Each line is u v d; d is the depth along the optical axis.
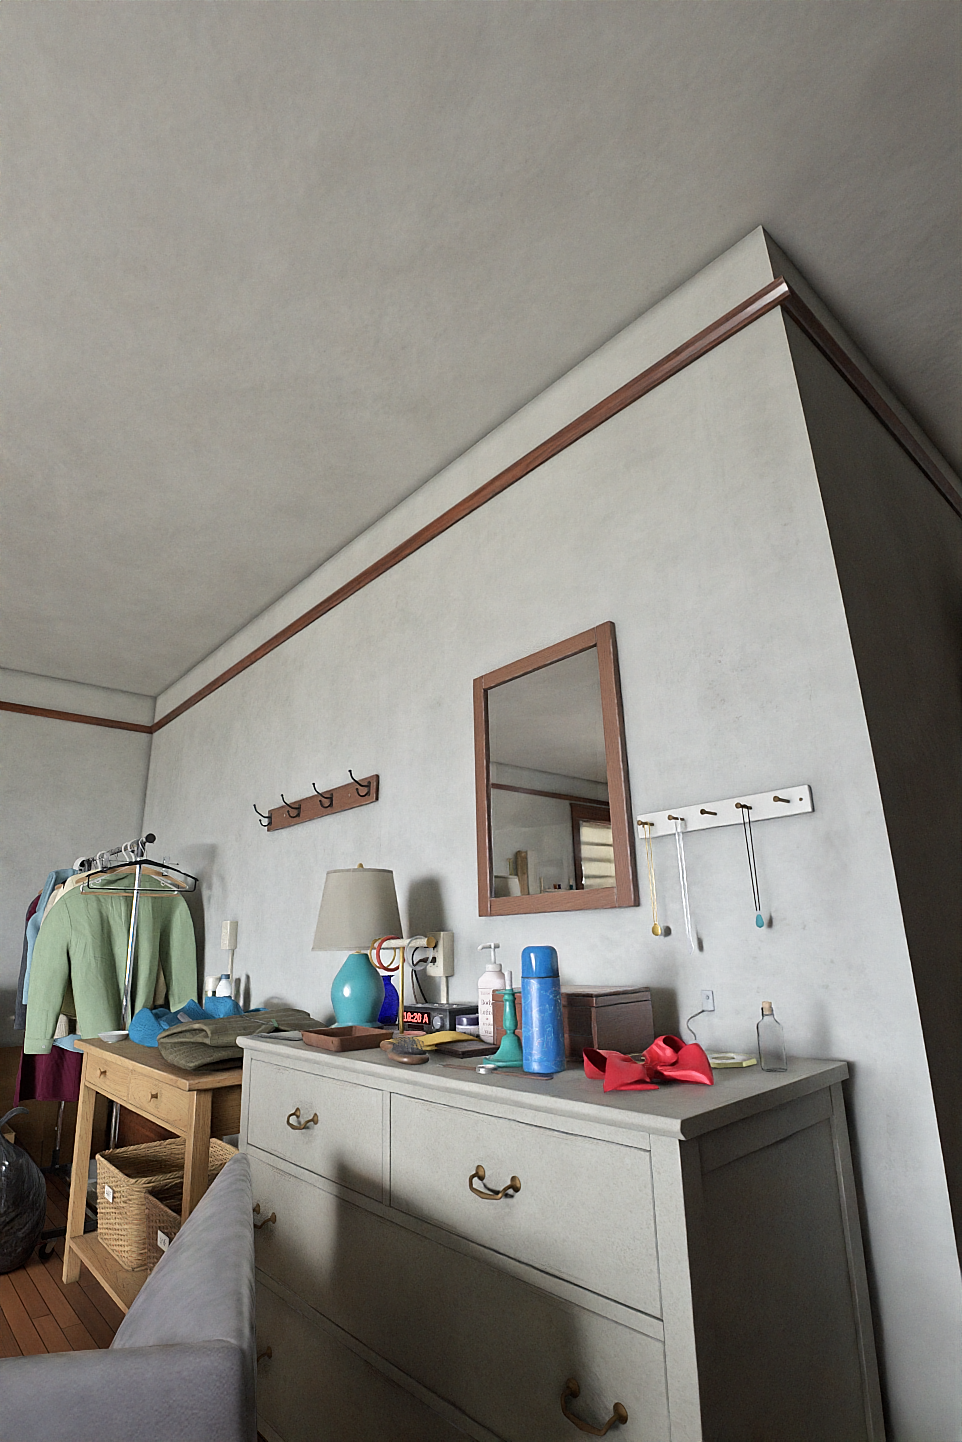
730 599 1.472
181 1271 0.794
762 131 1.379
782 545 1.403
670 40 1.226
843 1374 0.951
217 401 2.060
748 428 1.511
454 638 2.179
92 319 1.763
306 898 2.583
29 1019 2.742
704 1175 0.852
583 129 1.374
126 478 2.382
